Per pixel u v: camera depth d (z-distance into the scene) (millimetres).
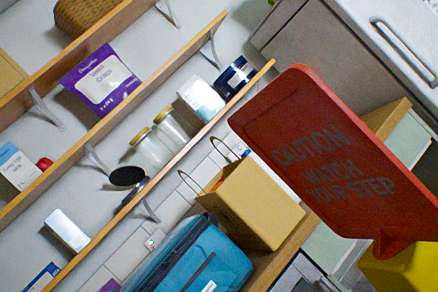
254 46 1996
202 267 1244
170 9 1921
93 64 1706
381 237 563
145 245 1748
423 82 1488
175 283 1220
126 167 1640
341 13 1486
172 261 1234
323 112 469
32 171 1531
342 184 558
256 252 1433
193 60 1967
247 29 2066
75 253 1613
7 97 1510
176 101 1911
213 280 1246
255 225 1306
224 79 1793
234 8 2069
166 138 1869
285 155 614
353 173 518
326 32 1603
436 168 1625
